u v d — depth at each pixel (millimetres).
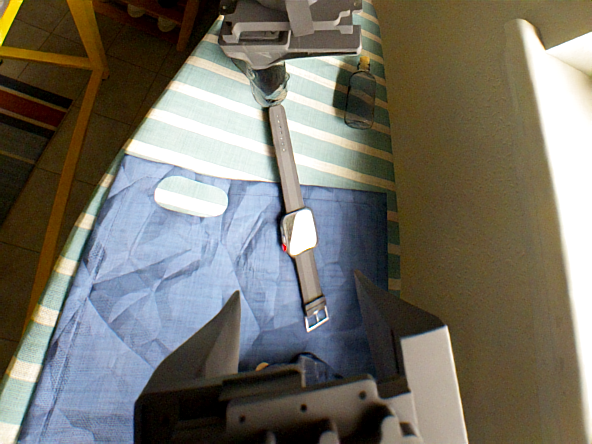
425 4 647
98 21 1154
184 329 251
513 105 360
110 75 1087
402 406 89
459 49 504
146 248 268
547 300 229
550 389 209
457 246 360
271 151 366
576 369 190
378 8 842
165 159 314
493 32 454
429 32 596
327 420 86
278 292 296
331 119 421
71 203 869
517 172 329
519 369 245
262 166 353
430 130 487
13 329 681
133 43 1175
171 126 332
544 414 207
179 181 310
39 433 182
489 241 329
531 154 294
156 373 104
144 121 326
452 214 387
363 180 398
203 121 349
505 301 285
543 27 382
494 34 451
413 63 602
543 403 212
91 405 202
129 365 223
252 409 87
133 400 213
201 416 90
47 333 213
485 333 286
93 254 250
